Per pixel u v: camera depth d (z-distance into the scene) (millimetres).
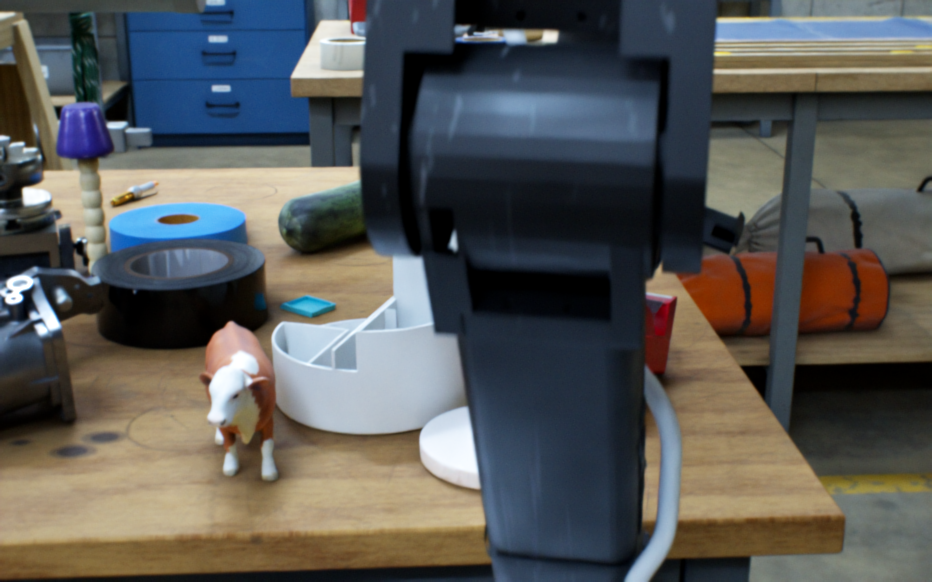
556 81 293
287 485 723
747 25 2980
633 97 287
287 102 5386
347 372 773
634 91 288
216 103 5369
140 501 704
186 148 5437
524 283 332
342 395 779
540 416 360
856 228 2959
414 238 339
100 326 957
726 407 829
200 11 2572
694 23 282
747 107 2333
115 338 942
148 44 5273
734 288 2565
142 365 902
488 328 327
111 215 1304
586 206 290
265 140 5490
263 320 984
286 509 695
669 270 306
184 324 927
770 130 5650
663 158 295
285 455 761
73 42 2695
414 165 295
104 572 671
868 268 2618
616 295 308
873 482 2423
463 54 304
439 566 734
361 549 676
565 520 399
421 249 330
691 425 802
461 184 294
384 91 297
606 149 286
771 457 757
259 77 5344
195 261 1020
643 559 412
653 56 284
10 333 763
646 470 741
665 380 874
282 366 805
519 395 354
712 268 2600
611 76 292
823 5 5884
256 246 1194
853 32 2843
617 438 362
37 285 784
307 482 726
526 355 340
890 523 2269
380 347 768
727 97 2325
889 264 2984
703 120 283
